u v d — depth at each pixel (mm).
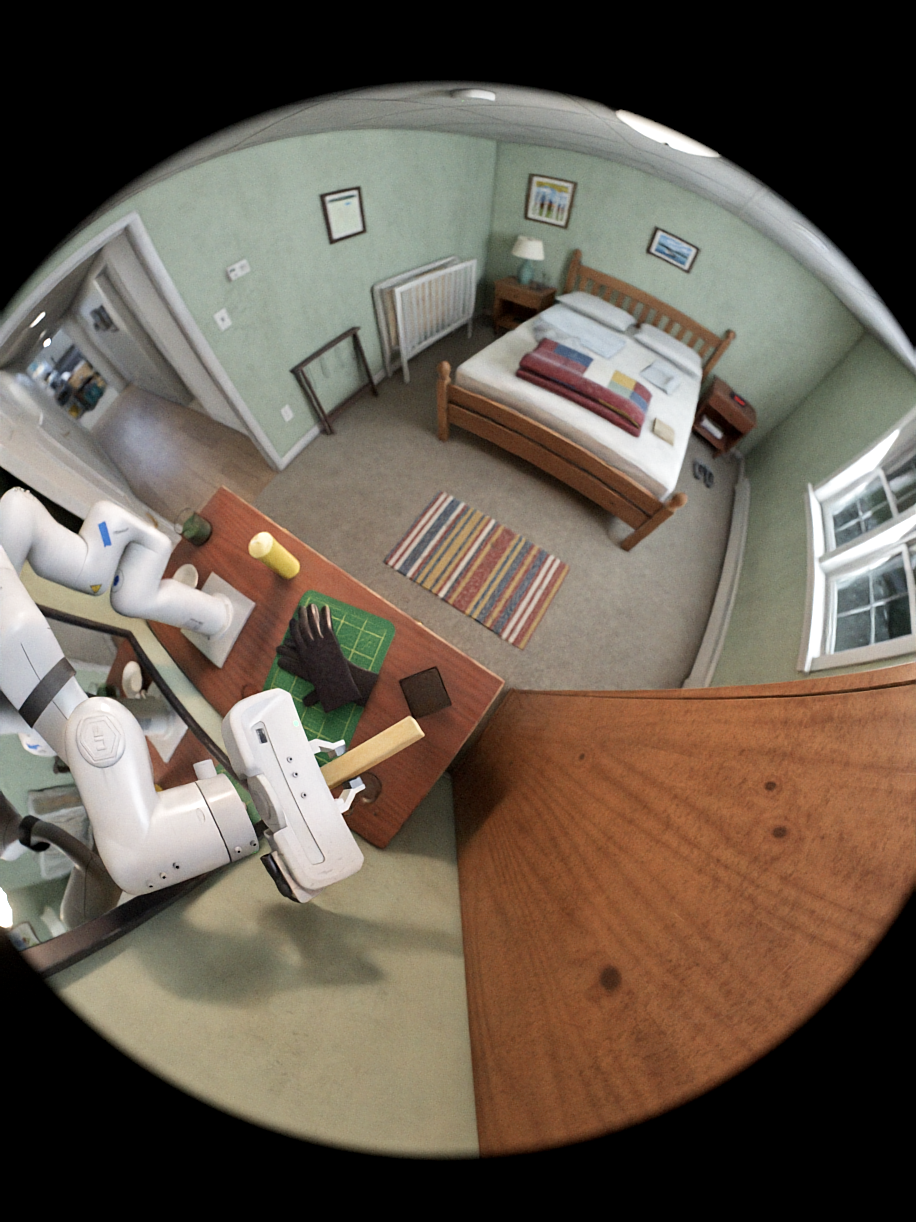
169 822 141
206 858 149
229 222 378
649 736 404
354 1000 184
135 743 148
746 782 193
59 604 356
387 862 554
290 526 1886
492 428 1671
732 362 1370
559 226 1124
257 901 266
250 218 428
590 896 273
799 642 900
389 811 600
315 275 1007
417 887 517
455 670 663
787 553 1174
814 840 85
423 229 1113
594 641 1733
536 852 454
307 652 644
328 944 263
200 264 490
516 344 1494
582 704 721
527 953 262
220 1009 82
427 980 267
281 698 283
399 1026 163
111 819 105
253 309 929
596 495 1643
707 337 1329
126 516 331
